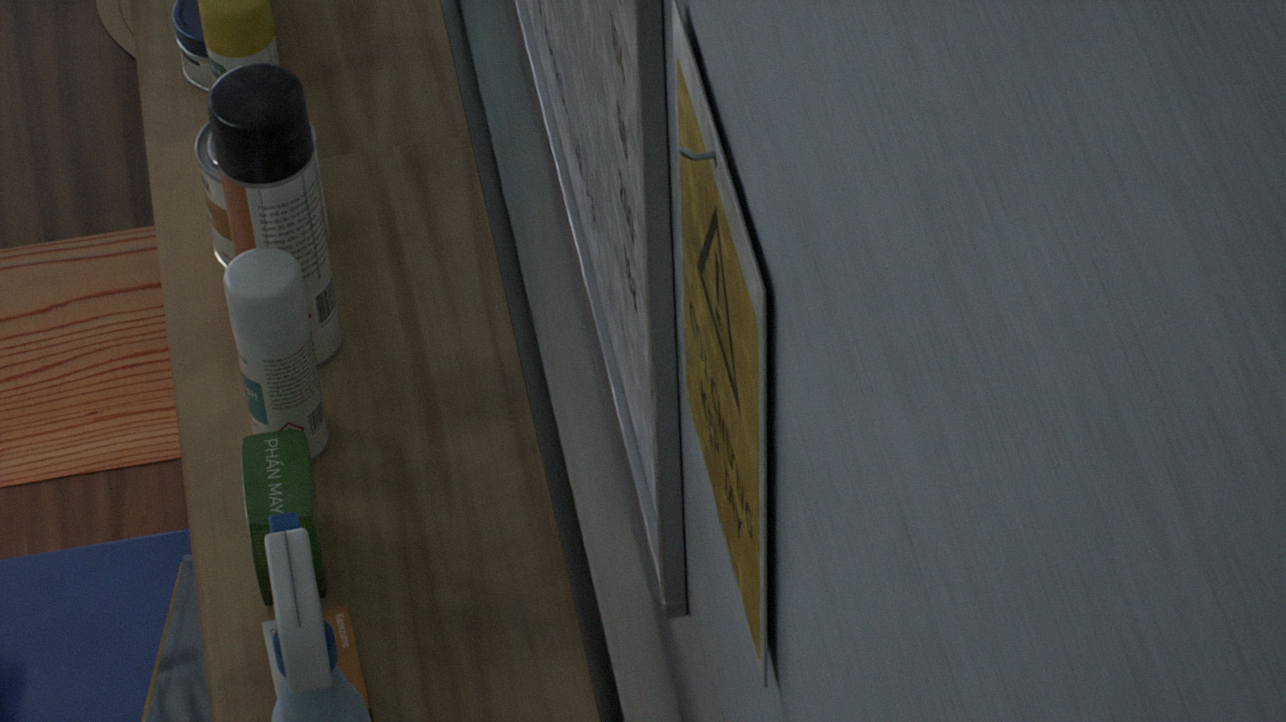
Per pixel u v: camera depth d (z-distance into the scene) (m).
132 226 2.931
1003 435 0.899
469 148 2.282
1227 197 0.644
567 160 2.121
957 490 0.981
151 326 2.836
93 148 3.009
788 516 1.373
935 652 1.066
